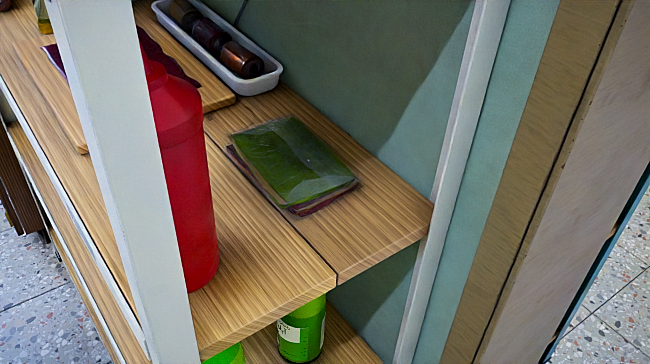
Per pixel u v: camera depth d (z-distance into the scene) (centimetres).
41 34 86.8
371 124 67.1
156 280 37.5
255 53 80.9
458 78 51.5
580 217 57.5
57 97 70.8
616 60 40.5
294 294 50.9
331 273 53.0
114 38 26.3
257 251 54.7
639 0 37.2
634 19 38.4
